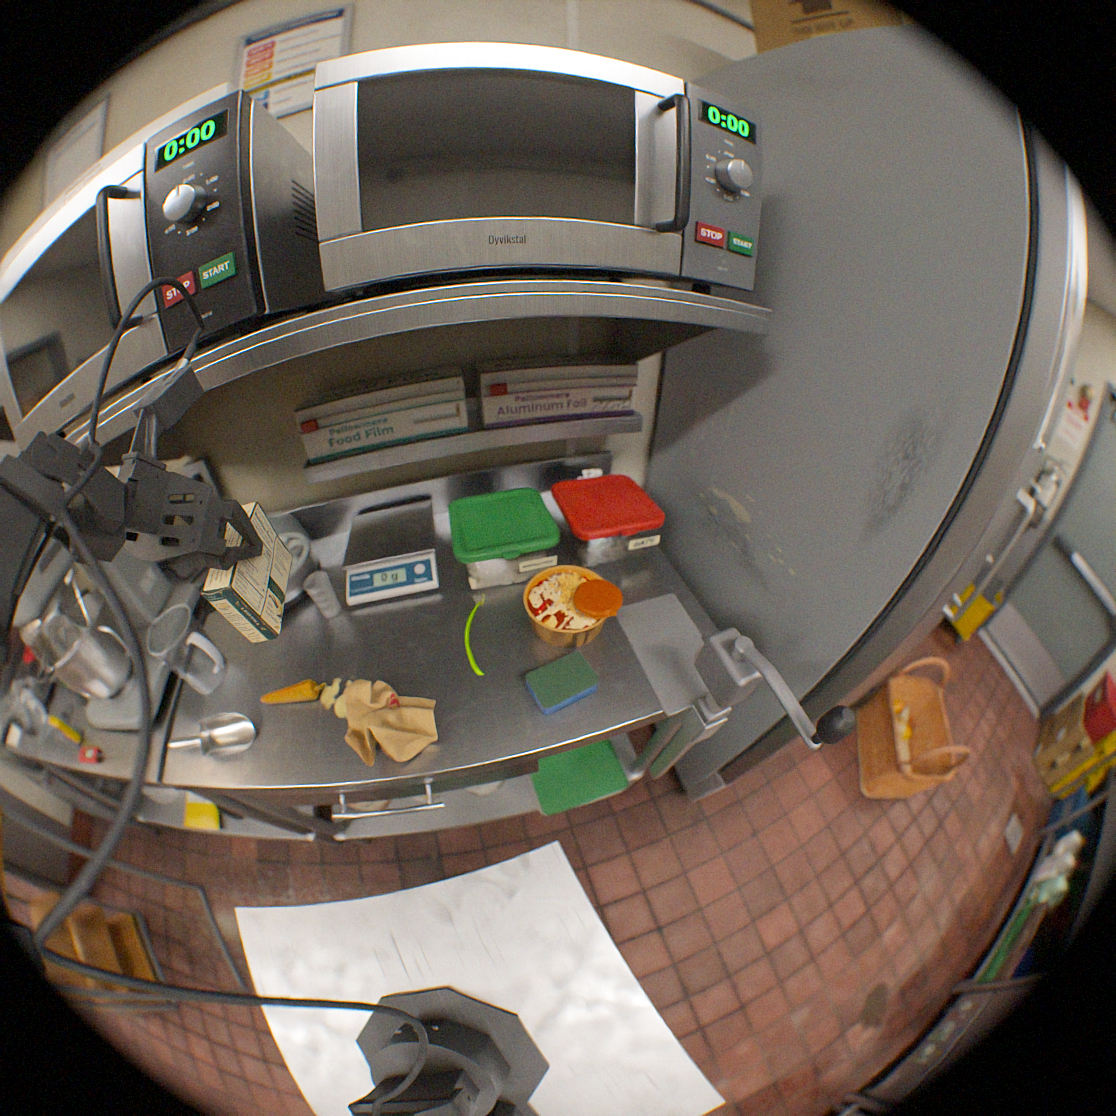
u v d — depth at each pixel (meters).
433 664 0.573
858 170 0.162
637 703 0.519
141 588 0.496
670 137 0.190
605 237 0.267
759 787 1.096
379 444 0.619
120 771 0.302
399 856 0.946
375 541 0.727
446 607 0.666
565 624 0.578
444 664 0.574
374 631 0.620
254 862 0.795
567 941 0.258
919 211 0.129
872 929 0.497
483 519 0.695
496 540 0.647
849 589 0.429
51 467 0.064
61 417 0.147
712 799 1.092
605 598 0.575
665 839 1.001
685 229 0.270
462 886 0.308
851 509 0.406
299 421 0.538
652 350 0.601
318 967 0.190
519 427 0.671
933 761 0.835
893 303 0.237
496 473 0.864
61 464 0.072
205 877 0.661
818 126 0.157
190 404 0.167
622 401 0.701
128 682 0.401
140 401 0.140
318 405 0.533
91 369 0.148
